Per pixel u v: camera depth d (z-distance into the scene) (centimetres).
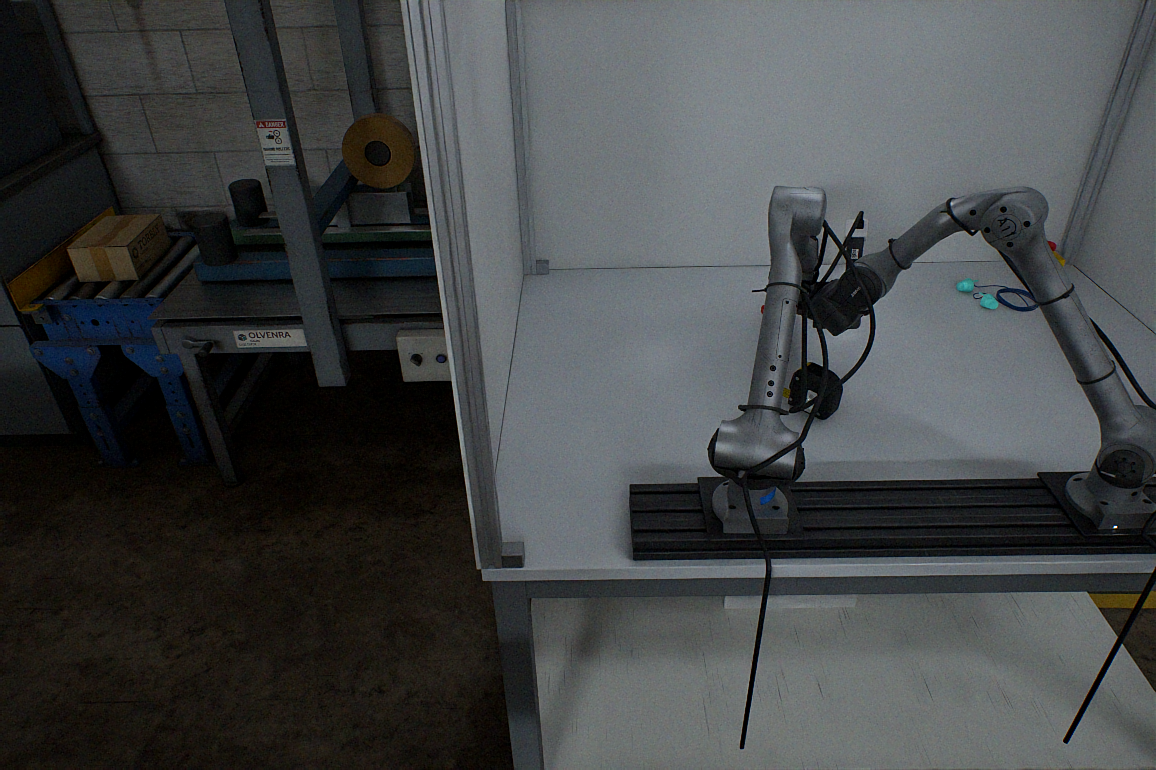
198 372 232.6
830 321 125.0
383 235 259.5
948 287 179.3
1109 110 169.5
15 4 259.2
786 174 178.6
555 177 179.2
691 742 153.8
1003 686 162.5
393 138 230.4
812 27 161.7
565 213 183.9
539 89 168.7
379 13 261.1
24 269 243.7
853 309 121.4
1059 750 150.8
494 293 132.0
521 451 133.3
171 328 224.2
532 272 189.0
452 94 77.6
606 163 177.4
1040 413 138.9
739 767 149.4
